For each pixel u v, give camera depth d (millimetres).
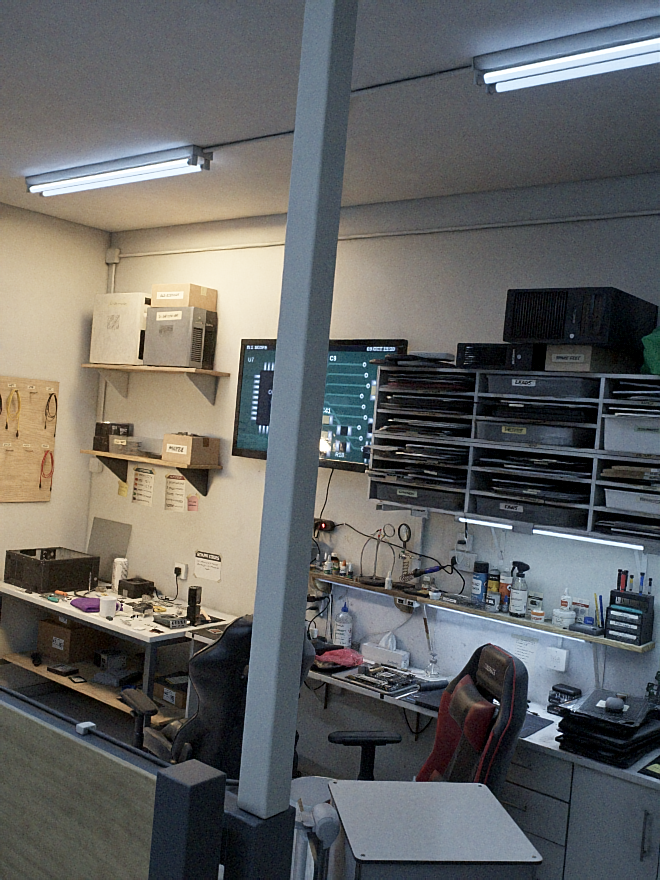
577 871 3100
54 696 5470
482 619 3860
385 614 4183
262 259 4786
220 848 523
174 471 5163
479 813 2274
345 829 2120
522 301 3317
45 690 5502
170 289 4896
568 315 3186
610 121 2965
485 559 3866
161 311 4932
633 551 3461
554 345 3310
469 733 3019
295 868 2170
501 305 3867
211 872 518
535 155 3386
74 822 602
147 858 554
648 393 3119
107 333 5249
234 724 3386
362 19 2375
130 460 5420
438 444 4034
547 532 3335
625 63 2346
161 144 3658
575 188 3673
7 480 5175
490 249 3912
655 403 3097
